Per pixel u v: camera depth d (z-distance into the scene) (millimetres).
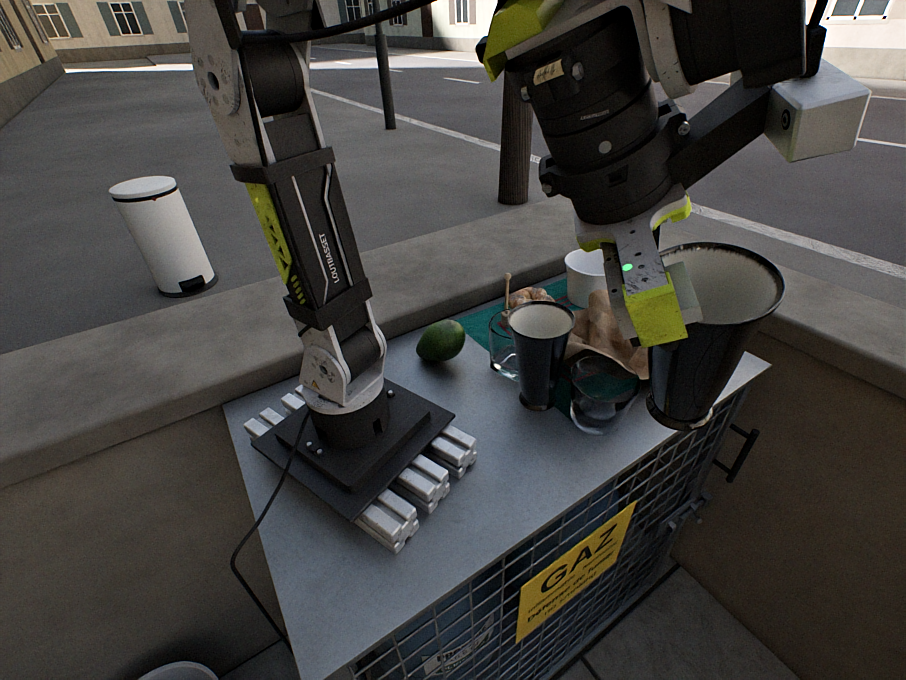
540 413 639
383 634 416
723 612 1123
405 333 815
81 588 721
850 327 710
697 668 1030
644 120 209
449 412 583
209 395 659
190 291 2547
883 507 732
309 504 530
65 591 708
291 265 386
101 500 666
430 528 501
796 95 183
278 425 574
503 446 592
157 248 2369
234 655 1033
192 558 820
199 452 719
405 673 530
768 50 159
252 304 828
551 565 626
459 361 741
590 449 584
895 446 687
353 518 464
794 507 867
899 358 645
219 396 669
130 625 816
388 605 436
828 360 706
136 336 754
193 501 759
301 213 364
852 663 880
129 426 615
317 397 495
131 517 708
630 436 599
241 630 1003
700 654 1052
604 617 1085
